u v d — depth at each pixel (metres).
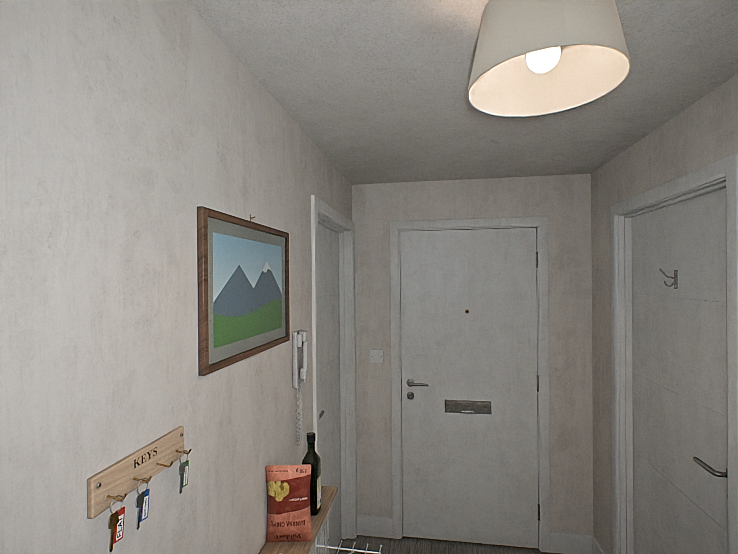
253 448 1.237
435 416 2.641
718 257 1.451
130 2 0.752
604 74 0.787
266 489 1.328
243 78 1.193
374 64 1.202
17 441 0.543
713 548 1.490
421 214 2.646
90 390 0.658
